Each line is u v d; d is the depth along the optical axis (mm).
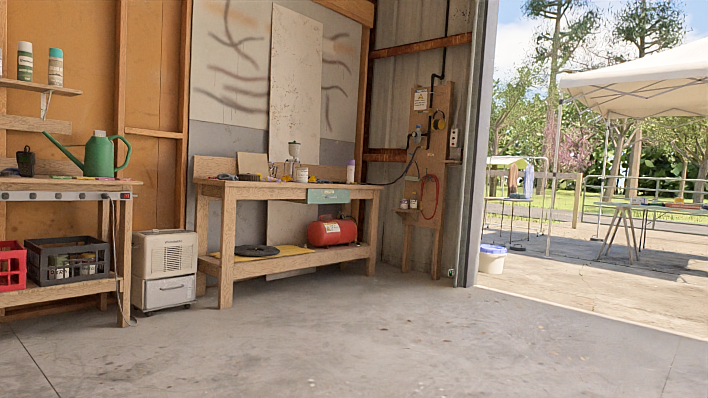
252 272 3043
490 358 2346
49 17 2541
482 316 3069
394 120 4592
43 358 2035
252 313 2839
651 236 9279
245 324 2633
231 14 3316
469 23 4001
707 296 4086
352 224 3941
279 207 3745
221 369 2032
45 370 1923
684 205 5299
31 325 2419
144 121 2999
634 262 5771
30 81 2306
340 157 4374
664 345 2707
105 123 2815
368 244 4045
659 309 3532
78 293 2291
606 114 7552
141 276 2613
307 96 3926
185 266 2777
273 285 3552
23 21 2452
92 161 2448
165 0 3033
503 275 4468
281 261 3234
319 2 3942
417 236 4409
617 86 6487
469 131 3762
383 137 4694
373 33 4762
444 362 2260
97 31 2734
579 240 7803
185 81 3104
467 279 3841
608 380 2164
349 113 4415
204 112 3221
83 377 1882
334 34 4157
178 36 3125
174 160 3184
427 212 4083
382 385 1972
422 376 2085
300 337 2480
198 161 3075
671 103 7034
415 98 4164
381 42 4710
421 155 4123
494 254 4458
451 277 4160
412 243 4455
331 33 4126
